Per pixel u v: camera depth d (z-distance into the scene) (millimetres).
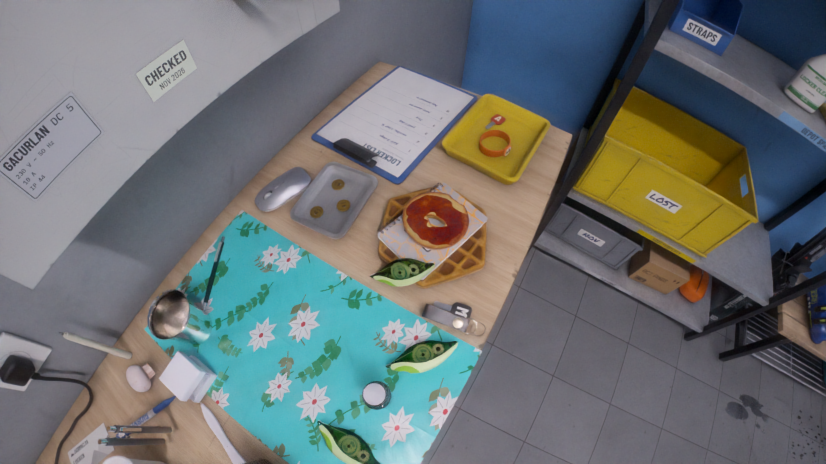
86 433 368
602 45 1006
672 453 1067
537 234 1381
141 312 477
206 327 451
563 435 1150
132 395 408
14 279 167
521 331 1375
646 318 1382
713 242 897
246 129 545
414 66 1000
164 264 500
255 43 291
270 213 576
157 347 450
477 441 1156
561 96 1269
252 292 501
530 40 1150
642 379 1242
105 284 401
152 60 208
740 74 544
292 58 555
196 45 236
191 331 414
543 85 1277
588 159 953
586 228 1291
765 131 829
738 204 847
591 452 1107
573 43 1064
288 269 522
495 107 706
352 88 750
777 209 975
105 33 165
